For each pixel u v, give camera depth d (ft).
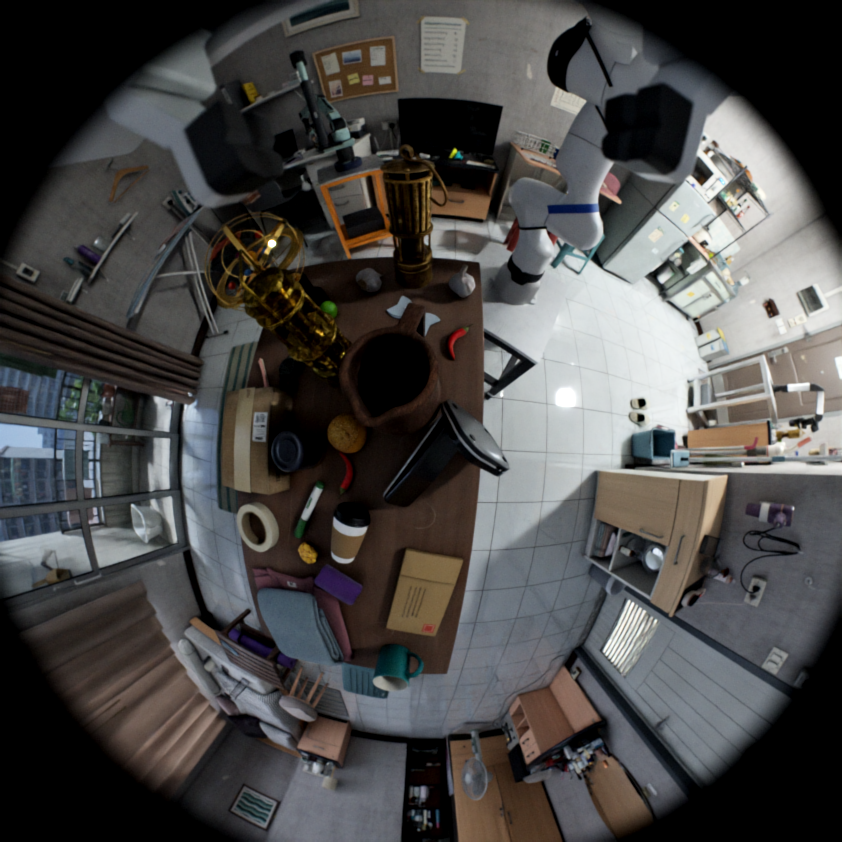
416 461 0.992
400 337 0.713
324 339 0.856
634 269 3.413
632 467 3.291
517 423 3.642
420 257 1.081
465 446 0.781
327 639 0.926
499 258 2.054
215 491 3.517
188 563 3.094
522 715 2.265
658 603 1.182
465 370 1.256
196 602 2.832
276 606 0.909
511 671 2.981
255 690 1.664
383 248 4.092
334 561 1.140
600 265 4.132
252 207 2.436
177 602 2.174
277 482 1.056
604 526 3.047
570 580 3.286
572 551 3.365
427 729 2.577
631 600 2.351
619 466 3.531
